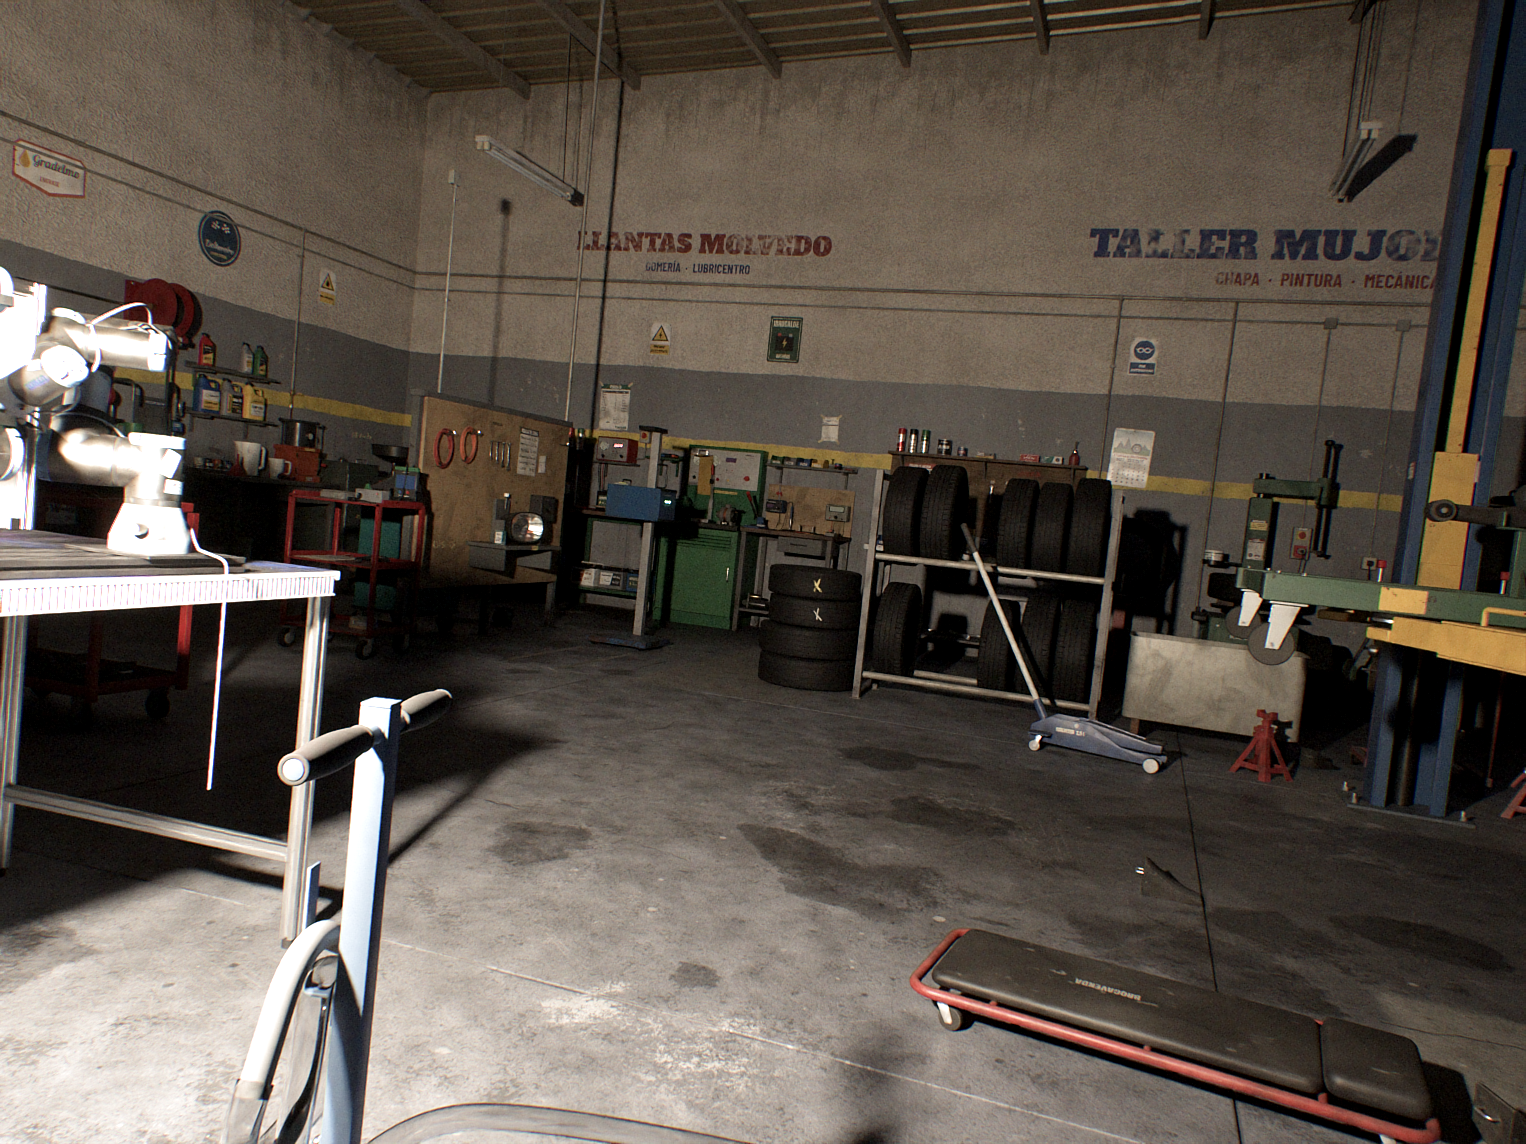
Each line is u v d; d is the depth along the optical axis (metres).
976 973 2.377
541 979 2.376
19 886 2.614
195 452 8.830
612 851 3.266
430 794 3.664
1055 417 9.113
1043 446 9.149
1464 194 4.819
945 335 9.389
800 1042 2.213
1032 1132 1.977
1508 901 3.763
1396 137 8.295
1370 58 8.341
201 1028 2.048
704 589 9.528
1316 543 8.062
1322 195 8.456
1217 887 3.547
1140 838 4.040
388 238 10.648
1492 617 3.083
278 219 9.296
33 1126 1.723
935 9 8.681
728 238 9.999
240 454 9.033
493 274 10.794
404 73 10.527
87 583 1.780
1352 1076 2.061
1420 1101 2.011
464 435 6.992
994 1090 2.108
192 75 8.443
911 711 6.263
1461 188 4.824
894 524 6.390
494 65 10.032
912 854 3.544
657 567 9.667
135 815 2.519
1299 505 8.547
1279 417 8.579
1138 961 2.840
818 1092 2.031
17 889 2.596
